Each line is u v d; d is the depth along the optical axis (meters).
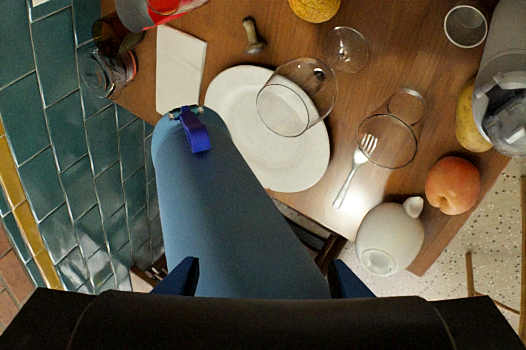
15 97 0.732
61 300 0.095
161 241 1.666
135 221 1.397
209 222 0.202
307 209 0.808
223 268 0.171
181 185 0.245
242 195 0.225
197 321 0.065
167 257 0.215
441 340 0.060
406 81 0.574
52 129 0.865
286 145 0.736
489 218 1.475
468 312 0.095
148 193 1.394
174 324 0.063
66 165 0.958
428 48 0.534
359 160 0.675
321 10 0.550
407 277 1.853
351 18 0.569
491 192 1.419
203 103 0.806
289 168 0.759
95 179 1.093
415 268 0.743
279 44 0.651
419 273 0.744
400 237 0.600
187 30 0.733
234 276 0.165
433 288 1.805
